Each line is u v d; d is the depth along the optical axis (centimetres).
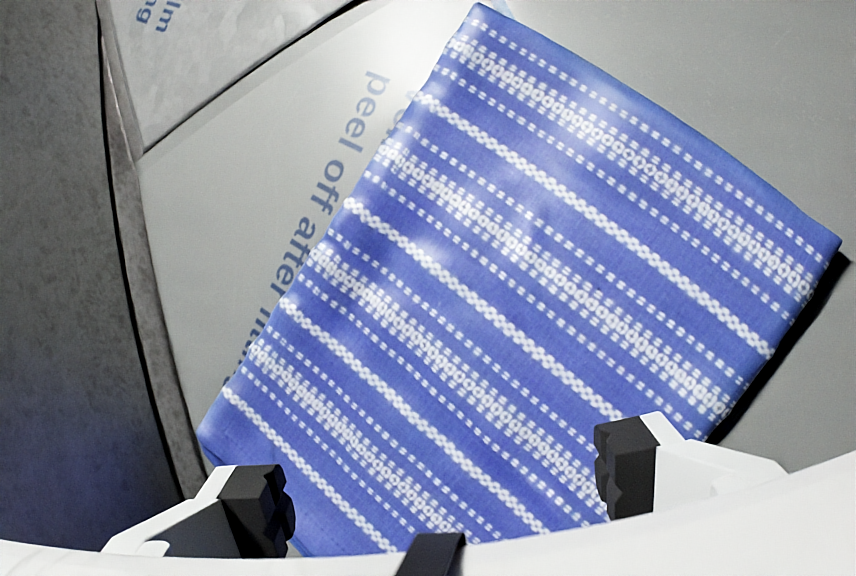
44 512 18.9
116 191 29.6
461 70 21.4
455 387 21.6
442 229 22.1
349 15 25.6
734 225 17.8
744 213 17.5
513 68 20.9
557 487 19.9
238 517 10.5
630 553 6.0
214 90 28.7
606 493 11.3
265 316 26.8
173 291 29.6
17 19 24.9
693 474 9.2
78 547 19.6
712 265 18.1
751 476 8.0
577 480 19.5
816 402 17.1
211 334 28.2
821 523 5.4
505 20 20.7
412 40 24.3
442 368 21.8
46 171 25.2
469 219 21.6
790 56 17.6
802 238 16.4
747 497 6.5
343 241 23.1
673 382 18.5
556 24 21.6
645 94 20.1
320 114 26.0
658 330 18.8
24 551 7.1
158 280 30.1
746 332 17.5
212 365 28.2
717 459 8.9
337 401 23.7
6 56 23.8
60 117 26.9
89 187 27.8
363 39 25.3
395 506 22.4
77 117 28.2
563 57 20.1
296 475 23.9
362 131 25.1
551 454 20.1
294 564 6.9
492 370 21.2
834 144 17.0
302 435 24.1
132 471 24.1
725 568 5.3
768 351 17.2
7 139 23.1
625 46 20.5
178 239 29.6
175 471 26.6
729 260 17.8
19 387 20.2
